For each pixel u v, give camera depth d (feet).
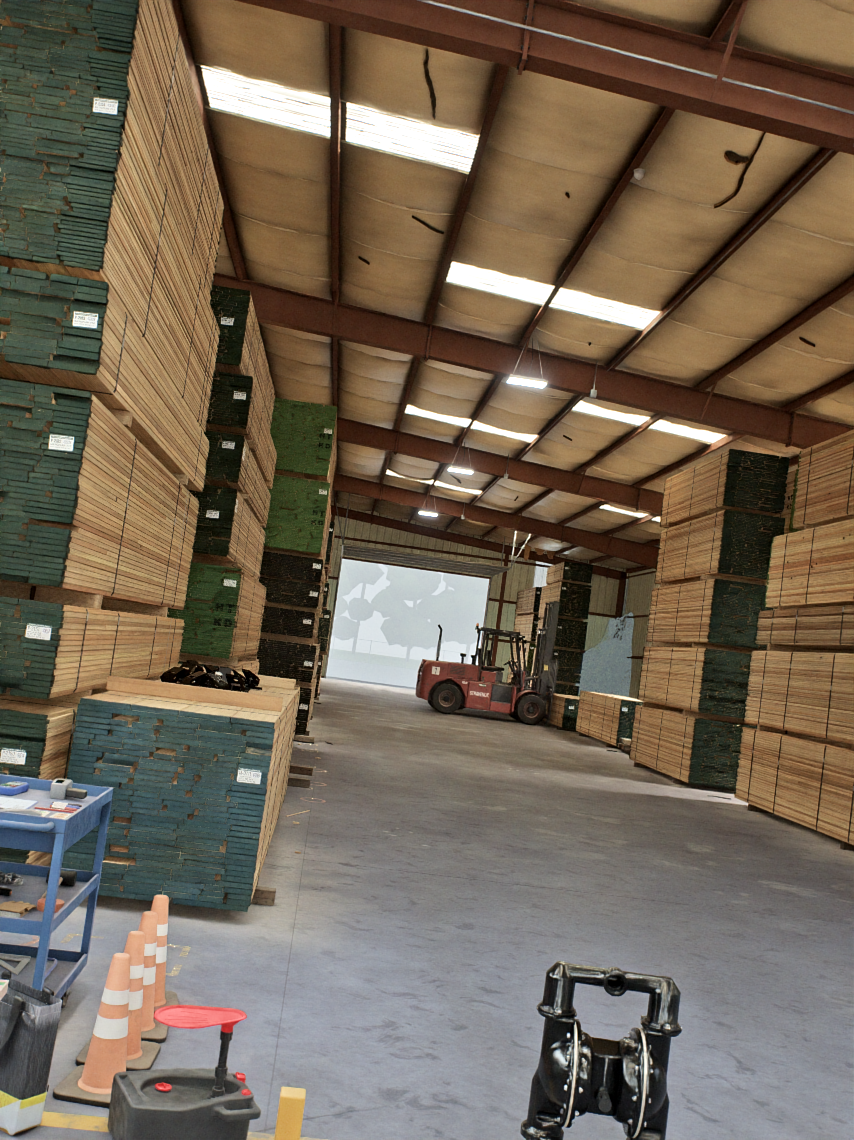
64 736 20.857
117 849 20.021
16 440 19.411
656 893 28.431
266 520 53.164
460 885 26.193
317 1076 13.698
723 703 58.847
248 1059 13.945
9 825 12.283
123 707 20.066
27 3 20.428
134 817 19.945
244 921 20.442
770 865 35.699
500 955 20.451
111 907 20.186
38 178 19.516
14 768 19.273
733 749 58.713
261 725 20.260
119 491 23.038
